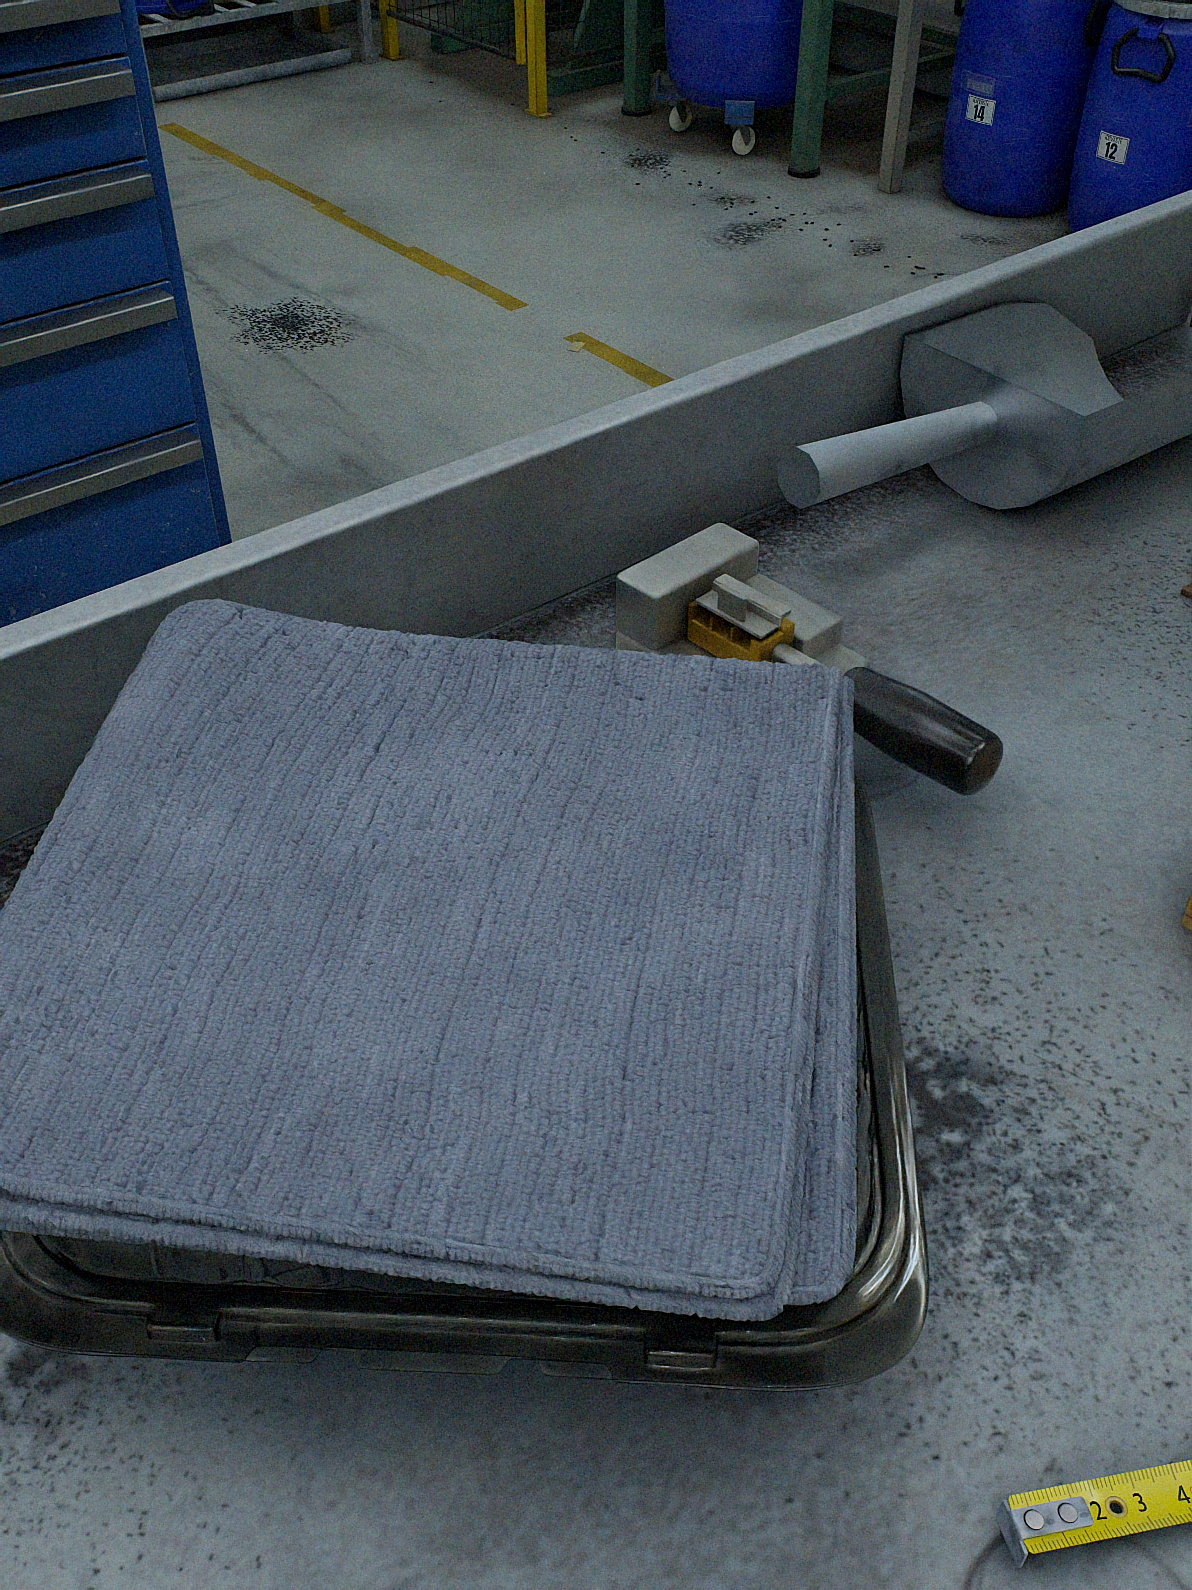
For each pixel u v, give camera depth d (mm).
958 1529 333
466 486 554
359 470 2479
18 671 475
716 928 352
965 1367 362
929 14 4004
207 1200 302
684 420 611
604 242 3255
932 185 3531
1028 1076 429
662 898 360
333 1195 300
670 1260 288
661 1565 327
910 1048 437
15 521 1710
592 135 3817
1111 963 463
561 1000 337
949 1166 406
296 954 350
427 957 348
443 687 421
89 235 1598
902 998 452
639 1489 340
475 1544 330
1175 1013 447
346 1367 362
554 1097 317
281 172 3603
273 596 524
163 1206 300
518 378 2742
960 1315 372
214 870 371
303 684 421
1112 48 2976
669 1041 327
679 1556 328
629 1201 297
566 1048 327
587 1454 346
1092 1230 391
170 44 4376
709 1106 314
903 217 3370
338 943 352
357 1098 319
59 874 361
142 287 1667
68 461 1720
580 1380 359
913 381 679
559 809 384
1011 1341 367
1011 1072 430
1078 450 621
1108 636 598
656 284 3077
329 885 366
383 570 550
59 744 498
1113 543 652
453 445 2545
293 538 520
